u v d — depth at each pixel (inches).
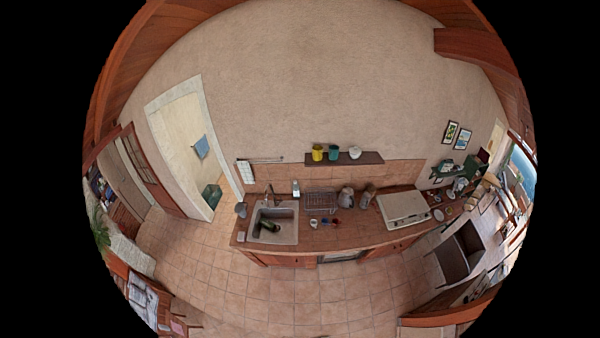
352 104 36.40
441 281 34.91
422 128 39.95
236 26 21.20
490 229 37.59
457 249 30.21
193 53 22.90
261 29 23.04
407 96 33.64
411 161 48.70
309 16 21.61
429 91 31.37
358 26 22.74
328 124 40.15
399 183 56.32
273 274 56.60
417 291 37.40
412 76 29.50
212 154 107.28
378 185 56.19
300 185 54.52
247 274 54.76
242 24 21.18
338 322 34.59
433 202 54.07
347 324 32.96
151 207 76.01
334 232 42.97
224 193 101.77
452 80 26.54
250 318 34.17
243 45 25.15
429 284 37.51
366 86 33.05
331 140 43.38
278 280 54.06
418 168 51.24
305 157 43.60
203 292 38.73
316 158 41.24
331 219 47.16
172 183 55.44
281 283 52.82
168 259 45.90
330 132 41.72
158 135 38.55
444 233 60.47
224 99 33.74
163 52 17.70
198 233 69.77
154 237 53.78
